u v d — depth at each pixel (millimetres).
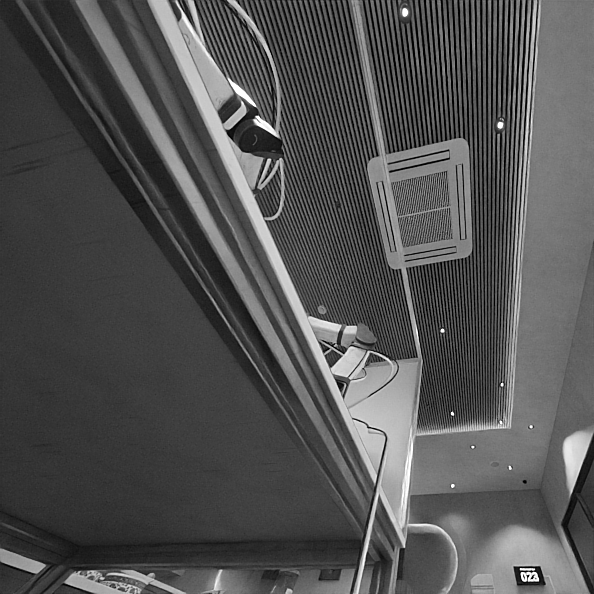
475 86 1887
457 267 2645
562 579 3682
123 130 141
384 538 472
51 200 200
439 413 3928
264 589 4190
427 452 4390
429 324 3058
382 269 2704
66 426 367
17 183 194
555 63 1763
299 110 2014
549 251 2460
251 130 443
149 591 1446
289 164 2204
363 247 2584
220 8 1724
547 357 3165
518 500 4785
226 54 1856
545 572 3784
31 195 198
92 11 122
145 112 141
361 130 2055
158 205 166
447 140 2046
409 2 1678
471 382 3553
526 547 4102
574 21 1655
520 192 2265
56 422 363
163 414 343
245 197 197
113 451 399
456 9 1687
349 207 2371
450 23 1722
